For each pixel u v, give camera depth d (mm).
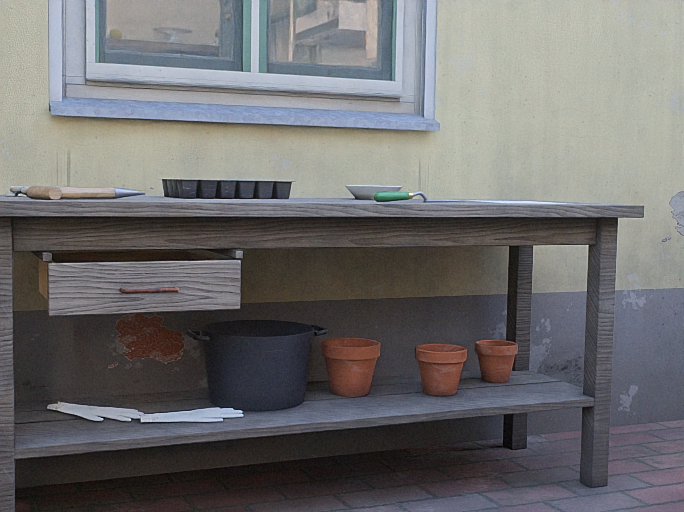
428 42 3145
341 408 2642
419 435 3240
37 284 2720
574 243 2769
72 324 2766
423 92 3184
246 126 2921
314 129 3007
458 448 3234
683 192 3596
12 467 2191
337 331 3092
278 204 2339
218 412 2534
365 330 3130
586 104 3397
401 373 3194
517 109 3288
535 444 3301
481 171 3252
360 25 3085
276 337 2559
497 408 2691
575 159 3397
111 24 2784
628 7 3434
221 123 2890
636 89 3476
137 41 2816
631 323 3551
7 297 2158
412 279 3183
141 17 2815
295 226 2433
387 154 3111
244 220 2379
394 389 2886
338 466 3007
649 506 2687
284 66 3026
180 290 2273
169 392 2793
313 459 3077
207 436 2368
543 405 2751
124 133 2781
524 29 3274
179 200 2373
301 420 2496
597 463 2839
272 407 2596
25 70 2662
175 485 2793
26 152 2680
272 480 2856
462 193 3231
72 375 2777
